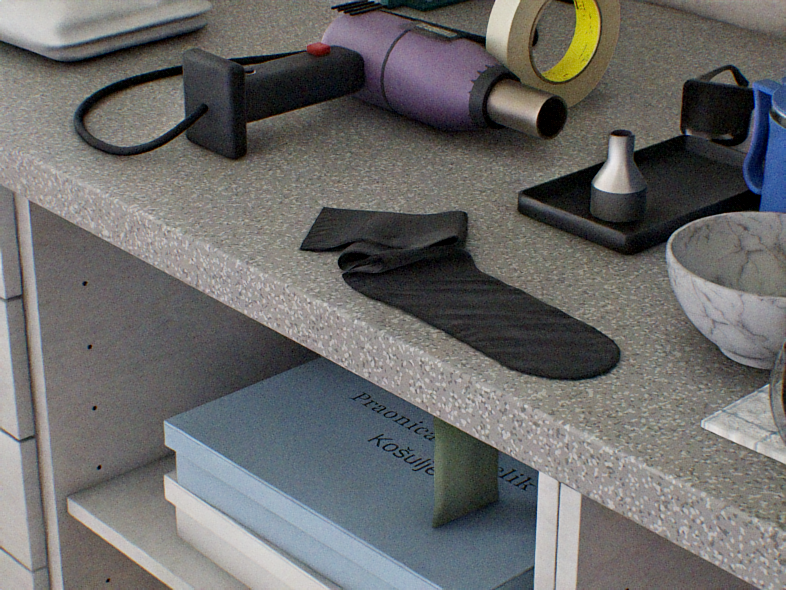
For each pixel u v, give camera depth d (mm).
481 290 1172
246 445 1520
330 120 1479
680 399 1042
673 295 1171
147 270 1666
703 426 1011
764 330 1029
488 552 1372
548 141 1435
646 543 1181
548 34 1701
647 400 1041
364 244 1221
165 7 1659
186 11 1667
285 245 1244
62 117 1484
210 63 1376
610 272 1204
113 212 1328
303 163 1389
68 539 1706
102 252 1624
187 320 1719
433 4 1775
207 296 1726
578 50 1511
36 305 1596
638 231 1260
